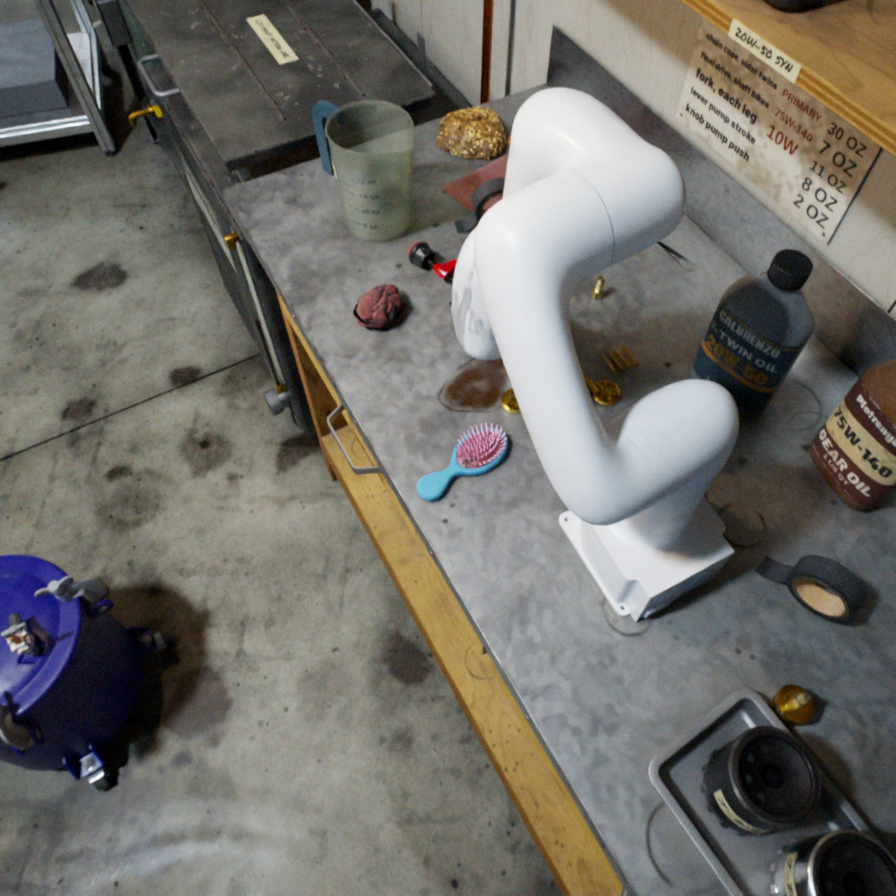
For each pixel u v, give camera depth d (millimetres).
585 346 1006
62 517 1795
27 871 1389
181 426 1953
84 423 1948
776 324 814
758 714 725
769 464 910
